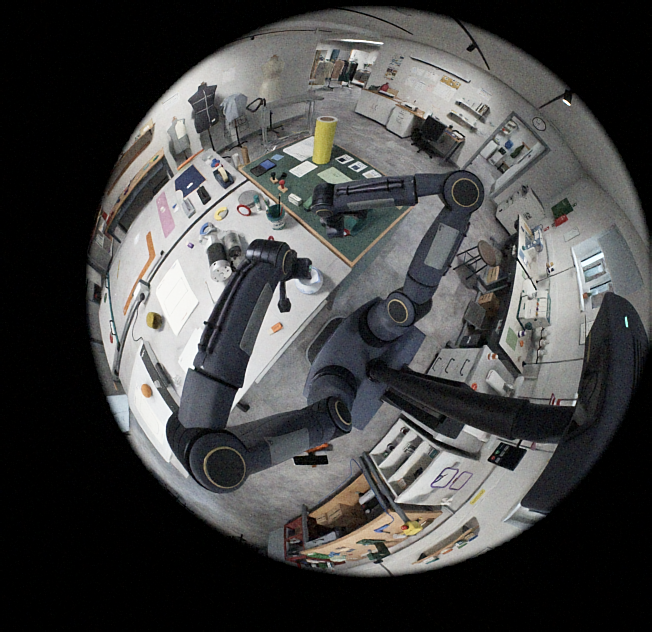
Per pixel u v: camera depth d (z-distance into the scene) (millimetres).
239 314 176
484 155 4231
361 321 612
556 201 1802
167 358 382
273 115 1842
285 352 1373
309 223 773
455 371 1256
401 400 484
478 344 1808
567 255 1265
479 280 2256
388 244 1950
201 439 66
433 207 2380
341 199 352
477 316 1920
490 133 1991
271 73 754
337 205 364
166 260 475
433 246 367
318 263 715
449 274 2099
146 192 688
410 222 2144
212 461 58
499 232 2869
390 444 1259
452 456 731
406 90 2097
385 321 534
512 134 3068
